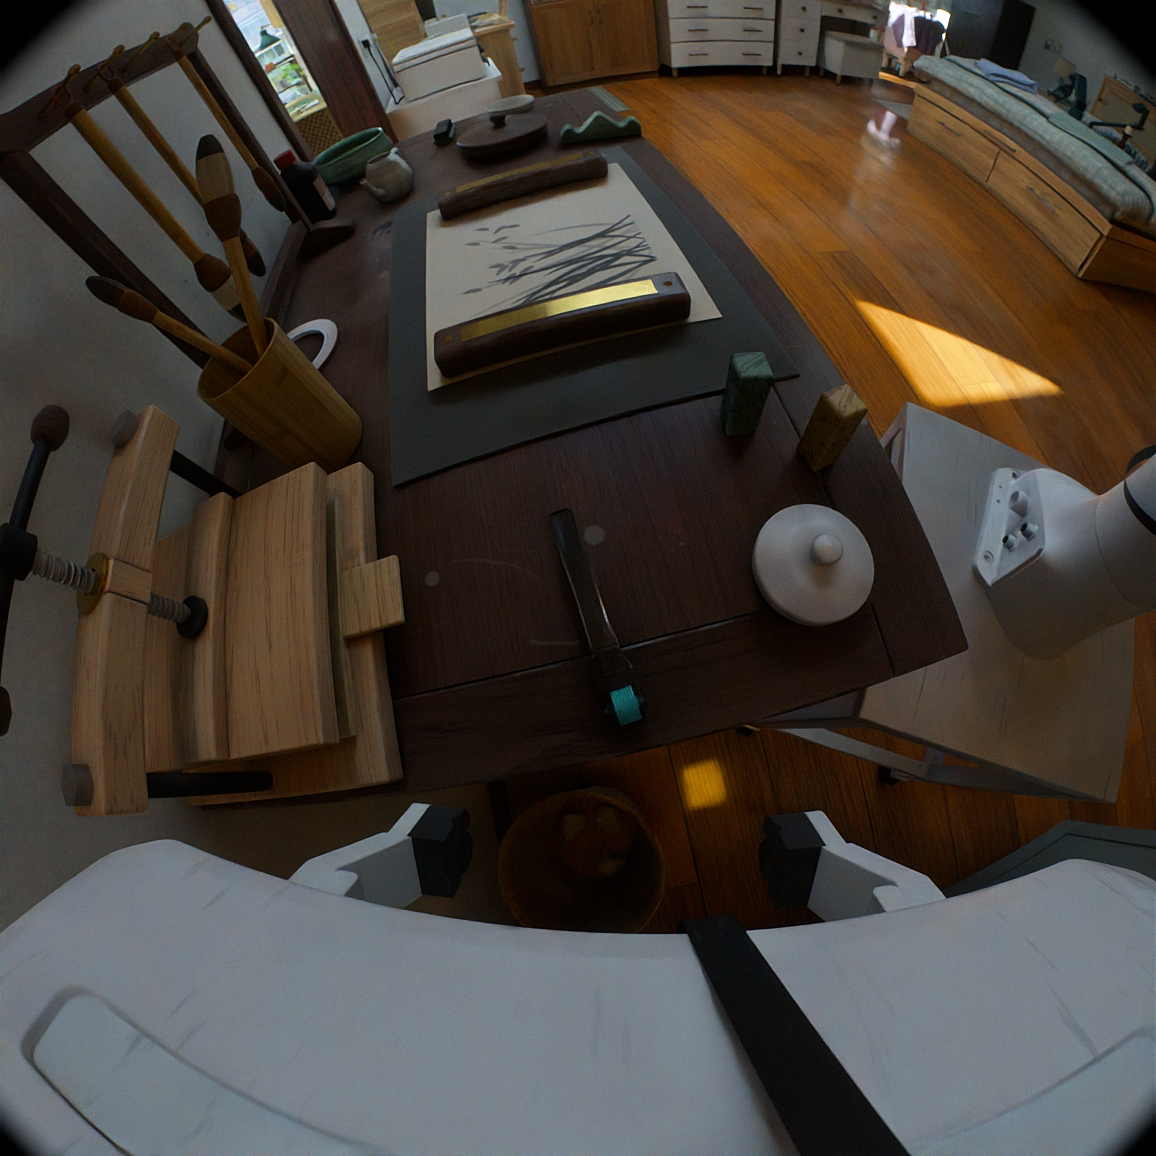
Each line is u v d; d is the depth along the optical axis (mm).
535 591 275
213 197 160
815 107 1752
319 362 370
